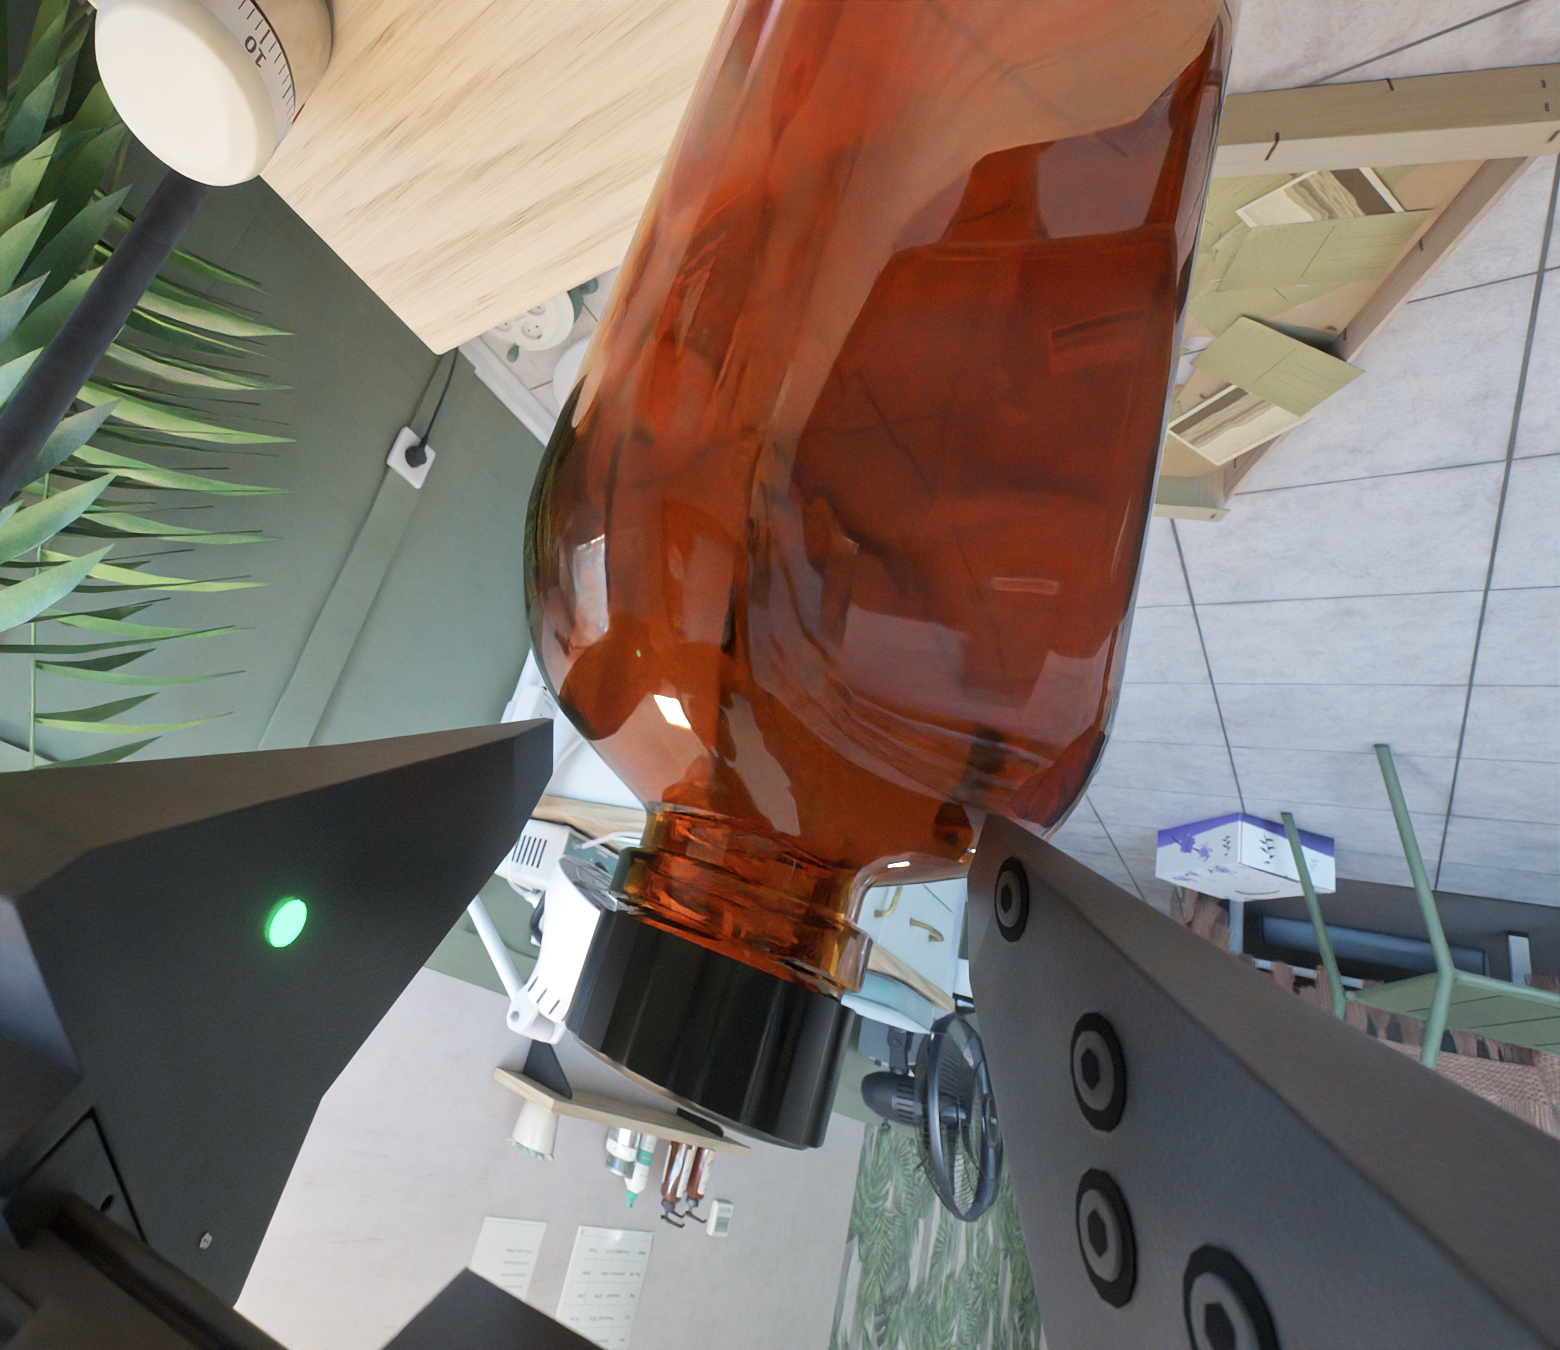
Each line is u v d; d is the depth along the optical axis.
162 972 0.062
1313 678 1.508
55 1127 0.056
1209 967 0.056
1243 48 0.753
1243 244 0.885
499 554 1.545
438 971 1.423
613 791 1.257
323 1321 1.253
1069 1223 0.060
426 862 0.092
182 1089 0.067
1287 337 0.941
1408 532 1.154
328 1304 1.260
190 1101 0.069
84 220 0.571
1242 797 2.001
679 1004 0.085
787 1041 0.083
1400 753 1.616
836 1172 2.488
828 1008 0.085
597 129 0.268
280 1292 1.205
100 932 0.057
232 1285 0.080
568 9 0.238
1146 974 0.053
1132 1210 0.052
